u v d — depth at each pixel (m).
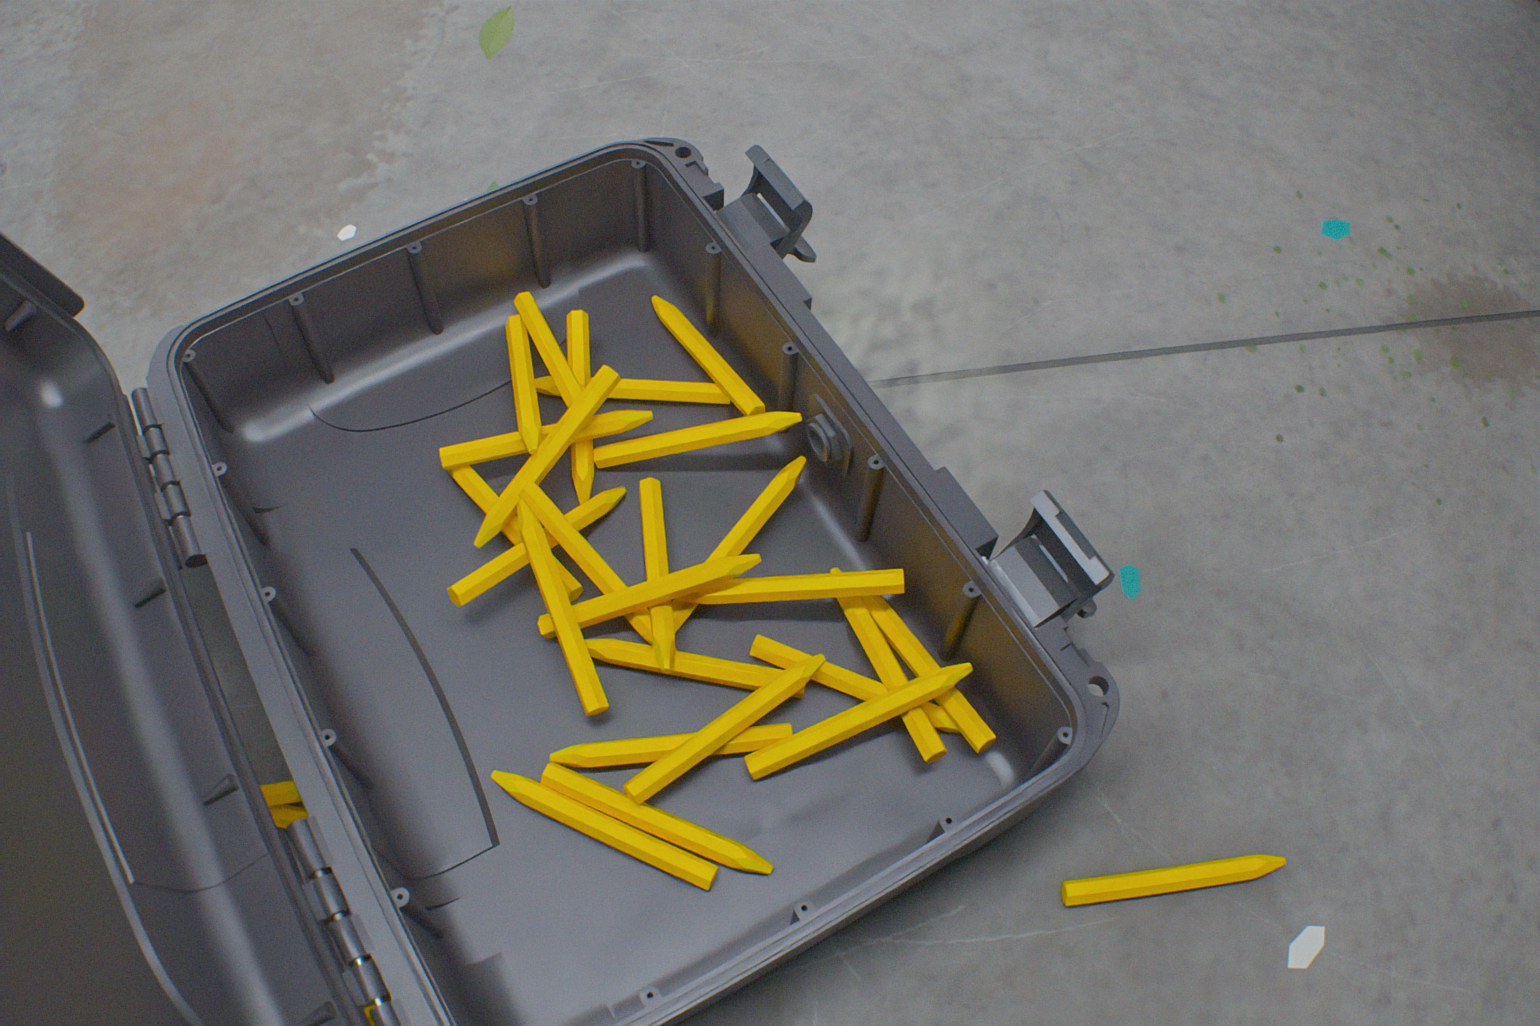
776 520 0.681
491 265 0.720
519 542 0.655
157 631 0.518
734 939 0.558
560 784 0.582
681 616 0.637
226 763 0.485
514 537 0.657
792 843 0.584
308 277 0.648
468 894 0.566
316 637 0.624
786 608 0.653
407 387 0.718
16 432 0.545
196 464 0.581
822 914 0.482
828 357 0.632
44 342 0.571
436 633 0.638
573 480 0.683
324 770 0.505
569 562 0.663
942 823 0.511
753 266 0.659
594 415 0.714
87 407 0.584
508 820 0.586
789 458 0.700
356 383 0.716
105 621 0.517
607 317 0.752
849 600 0.638
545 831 0.584
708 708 0.622
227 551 0.557
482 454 0.669
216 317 0.631
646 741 0.595
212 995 0.423
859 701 0.626
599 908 0.565
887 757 0.611
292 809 0.590
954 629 0.599
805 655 0.627
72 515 0.546
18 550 0.487
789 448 0.702
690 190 0.690
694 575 0.616
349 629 0.633
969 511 0.587
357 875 0.483
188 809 0.478
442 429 0.705
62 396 0.589
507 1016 0.533
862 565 0.667
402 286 0.693
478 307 0.738
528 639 0.638
